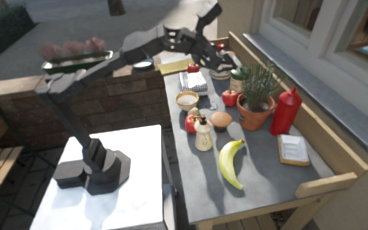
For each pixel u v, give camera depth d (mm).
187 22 4705
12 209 1560
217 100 1033
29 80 1643
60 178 747
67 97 485
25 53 4021
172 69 1297
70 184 775
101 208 703
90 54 1506
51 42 4391
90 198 734
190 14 5176
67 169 775
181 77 1090
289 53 1097
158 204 698
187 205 639
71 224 670
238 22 1529
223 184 684
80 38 4441
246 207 621
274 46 1211
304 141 794
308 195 626
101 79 1573
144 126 2041
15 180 1759
